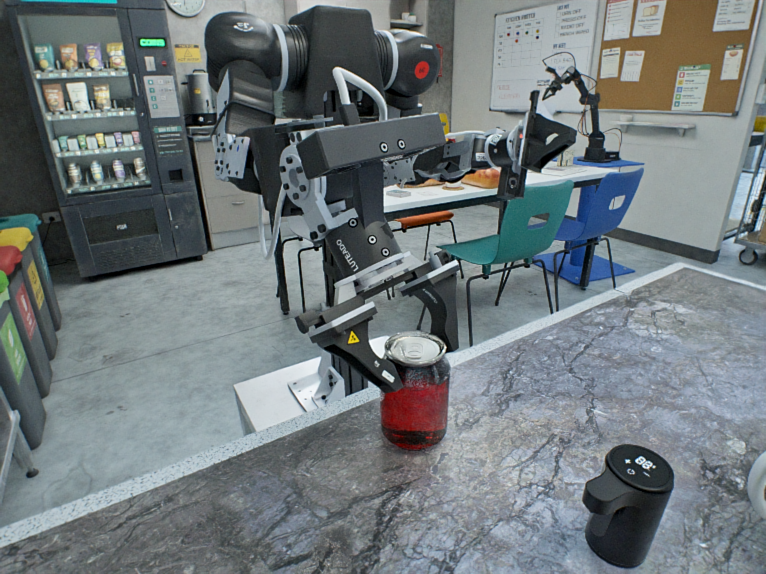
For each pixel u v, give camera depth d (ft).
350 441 1.363
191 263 10.773
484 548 1.019
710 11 8.755
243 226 11.814
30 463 4.447
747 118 8.727
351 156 0.958
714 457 1.249
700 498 1.119
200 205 11.675
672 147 10.154
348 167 0.983
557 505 1.123
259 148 1.386
